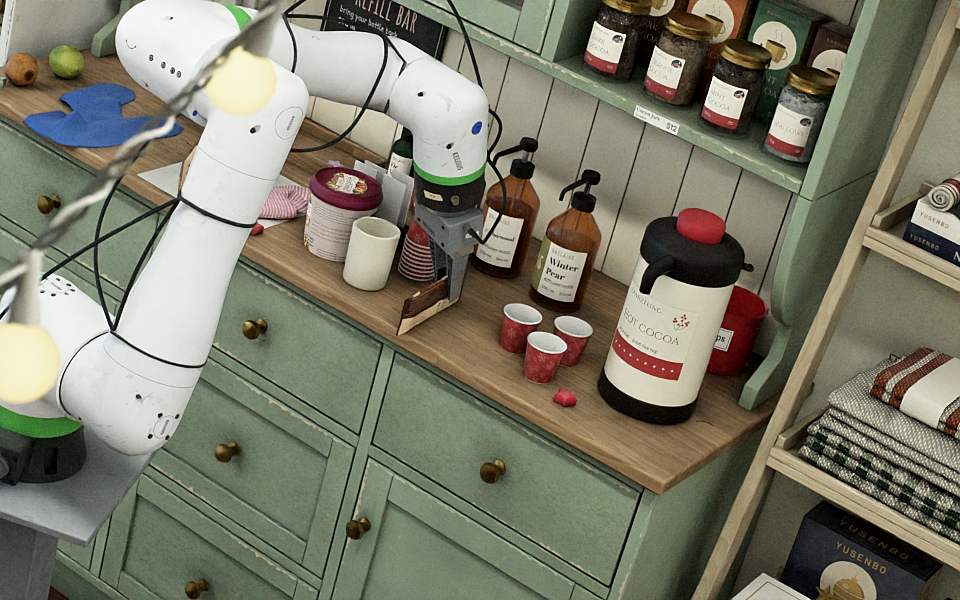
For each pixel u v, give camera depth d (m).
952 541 2.730
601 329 3.048
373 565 3.045
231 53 0.590
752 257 3.069
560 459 2.793
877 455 2.787
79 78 3.437
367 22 3.393
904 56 2.810
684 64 2.861
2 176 3.339
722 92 2.808
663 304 2.747
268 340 3.065
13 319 0.529
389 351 2.931
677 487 2.768
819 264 2.894
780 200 3.022
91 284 3.269
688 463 2.739
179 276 2.388
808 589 3.028
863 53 2.664
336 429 3.022
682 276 2.722
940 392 2.765
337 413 3.014
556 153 3.237
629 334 2.793
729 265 2.730
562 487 2.800
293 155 3.323
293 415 3.066
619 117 3.155
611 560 2.777
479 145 2.765
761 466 2.853
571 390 2.849
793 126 2.768
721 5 2.916
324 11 3.442
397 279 3.035
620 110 3.152
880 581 2.956
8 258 3.372
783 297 2.827
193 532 3.258
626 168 3.167
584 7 2.953
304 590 3.130
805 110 2.763
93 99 3.347
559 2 2.916
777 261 2.804
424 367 2.904
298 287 2.982
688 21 2.866
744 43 2.837
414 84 2.749
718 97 2.814
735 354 2.986
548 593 2.853
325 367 3.009
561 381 2.866
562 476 2.797
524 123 3.261
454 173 2.771
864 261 2.818
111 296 3.249
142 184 3.126
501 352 2.902
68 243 3.278
